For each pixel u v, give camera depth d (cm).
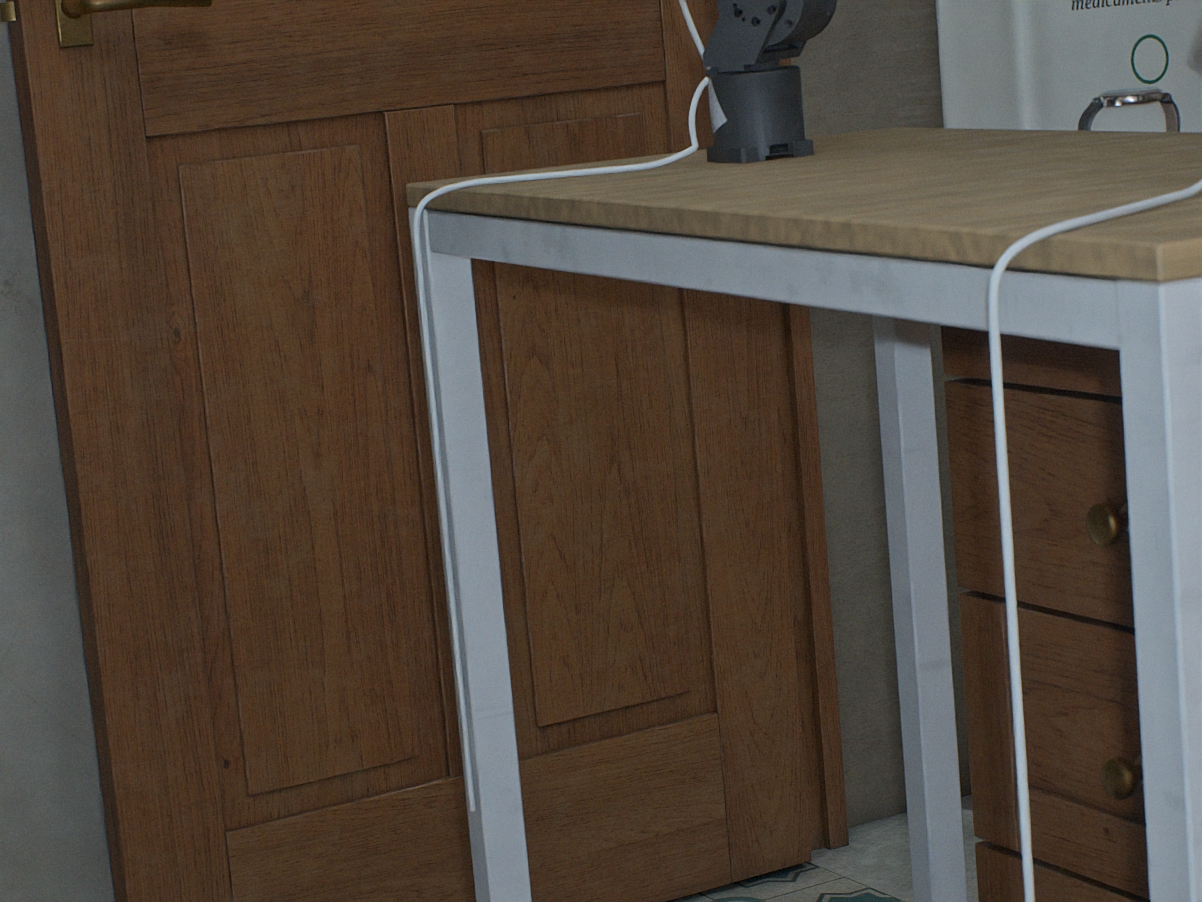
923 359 200.3
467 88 278.2
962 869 207.1
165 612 267.4
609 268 156.5
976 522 203.8
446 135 277.5
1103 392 188.8
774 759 306.4
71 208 258.3
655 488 294.9
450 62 276.9
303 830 277.5
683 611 298.4
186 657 269.0
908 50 316.4
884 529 321.9
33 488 285.1
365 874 281.6
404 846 283.6
